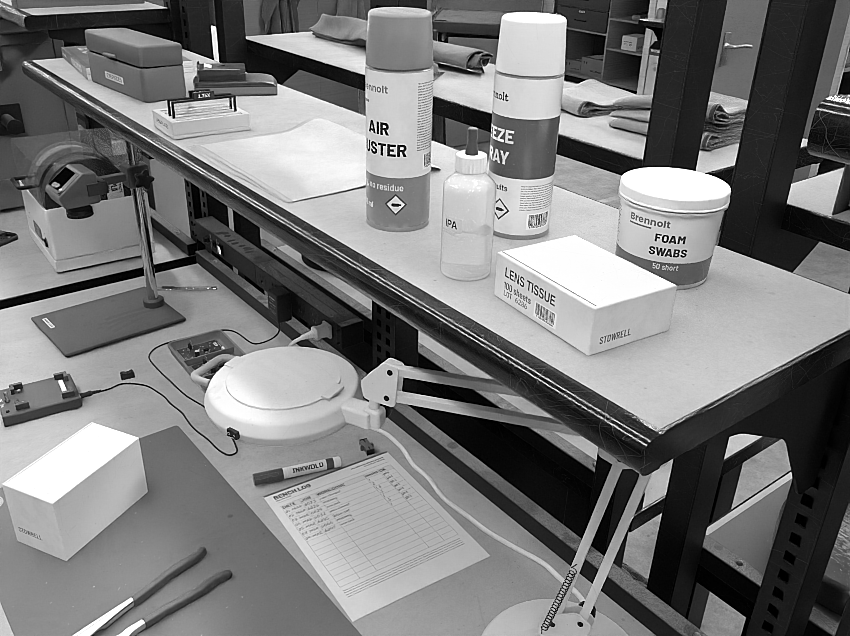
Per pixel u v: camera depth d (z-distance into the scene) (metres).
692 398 0.551
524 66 0.727
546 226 0.812
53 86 1.424
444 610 1.025
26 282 1.850
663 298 0.617
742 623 2.011
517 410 1.376
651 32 5.068
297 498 1.207
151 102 1.290
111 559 1.086
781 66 0.781
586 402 0.546
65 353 1.549
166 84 1.292
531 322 0.645
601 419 0.533
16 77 2.128
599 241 0.804
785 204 0.865
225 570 1.058
